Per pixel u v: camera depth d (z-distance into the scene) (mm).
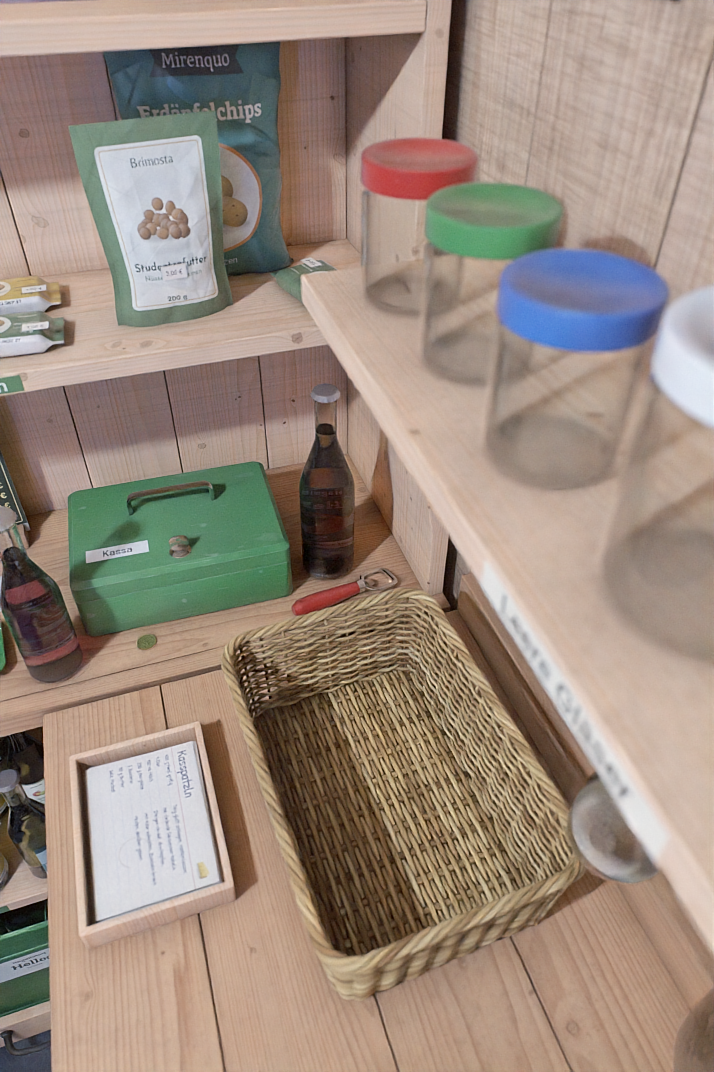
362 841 713
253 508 947
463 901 681
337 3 616
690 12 428
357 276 566
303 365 1057
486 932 613
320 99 850
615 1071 589
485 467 393
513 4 589
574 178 558
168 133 697
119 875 680
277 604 945
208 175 731
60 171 816
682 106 447
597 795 584
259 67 754
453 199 421
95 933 637
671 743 272
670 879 255
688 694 288
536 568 338
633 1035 606
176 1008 619
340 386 1098
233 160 784
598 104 517
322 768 770
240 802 750
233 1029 608
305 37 617
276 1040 603
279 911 674
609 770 278
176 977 636
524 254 398
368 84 788
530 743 800
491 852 708
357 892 680
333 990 629
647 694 288
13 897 1106
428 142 501
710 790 259
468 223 393
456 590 974
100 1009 619
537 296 332
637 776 263
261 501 957
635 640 308
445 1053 597
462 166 461
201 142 713
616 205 520
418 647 832
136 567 870
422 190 460
